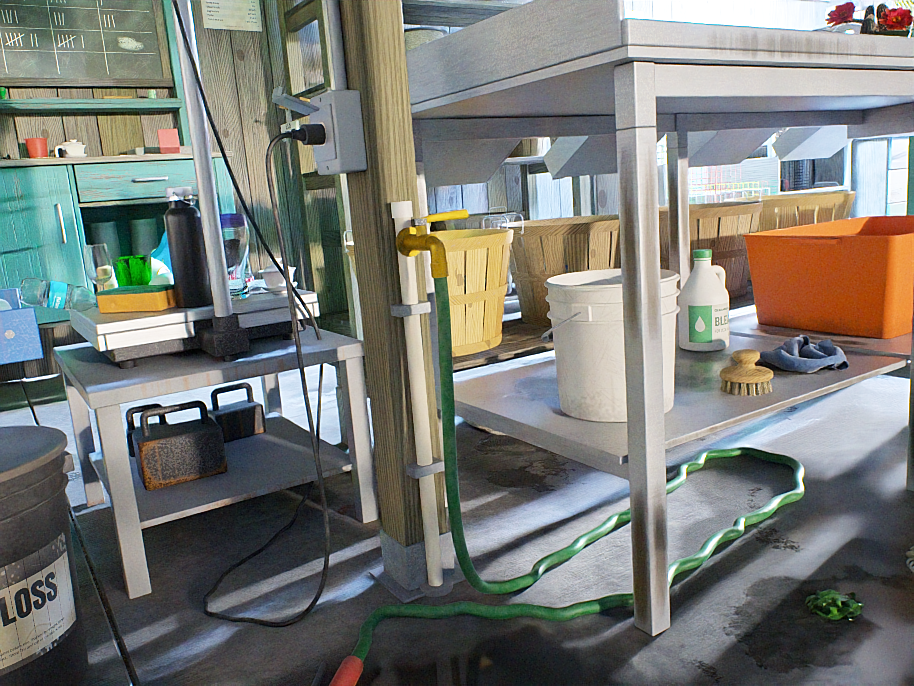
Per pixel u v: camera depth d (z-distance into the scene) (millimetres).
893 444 1885
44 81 3244
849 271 1780
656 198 1066
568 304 1294
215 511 1803
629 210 1065
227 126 3717
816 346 1562
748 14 5632
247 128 3770
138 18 3419
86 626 1338
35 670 1087
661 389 1119
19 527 1052
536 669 1117
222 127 3705
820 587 1278
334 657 1190
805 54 1174
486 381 1666
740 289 2530
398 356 1292
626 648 1154
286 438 1874
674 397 1434
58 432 1188
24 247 2856
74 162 2892
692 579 1335
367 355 1343
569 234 2141
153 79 3472
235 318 1504
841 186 5790
